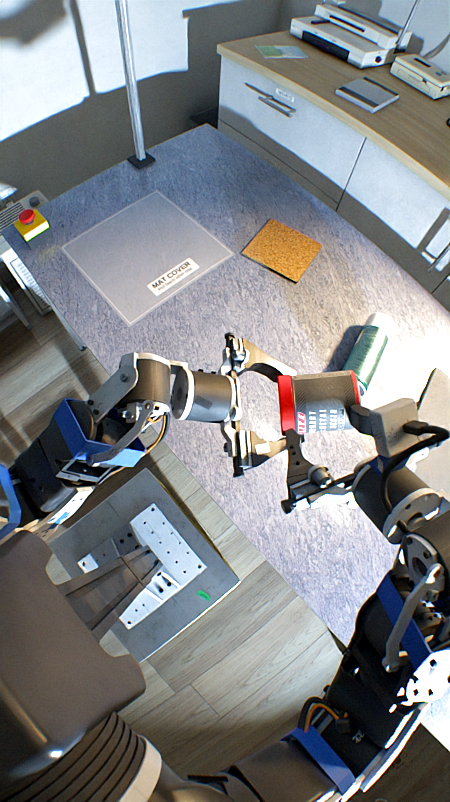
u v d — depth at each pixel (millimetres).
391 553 630
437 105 844
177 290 799
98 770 131
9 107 988
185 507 1322
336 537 640
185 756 1014
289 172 1110
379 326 718
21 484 399
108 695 172
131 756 150
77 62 999
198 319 777
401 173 797
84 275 809
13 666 128
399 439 255
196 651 1153
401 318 799
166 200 895
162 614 786
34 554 233
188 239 850
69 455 346
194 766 1001
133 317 774
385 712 217
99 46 992
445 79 808
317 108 850
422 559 225
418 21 878
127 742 158
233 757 1017
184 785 149
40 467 369
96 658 196
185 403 381
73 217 871
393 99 812
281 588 1235
